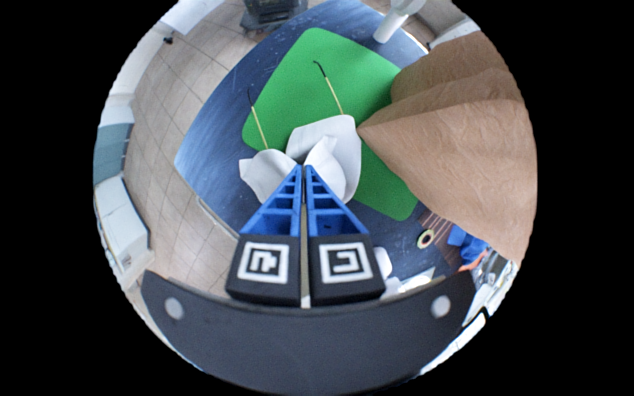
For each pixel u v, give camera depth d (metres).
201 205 0.342
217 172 0.283
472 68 0.059
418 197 0.286
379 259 0.302
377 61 0.245
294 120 0.267
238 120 0.266
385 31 0.192
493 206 0.072
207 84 0.905
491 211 0.077
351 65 0.248
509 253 0.054
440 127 0.083
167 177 1.033
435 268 0.354
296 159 0.255
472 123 0.054
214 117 0.262
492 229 0.085
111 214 0.504
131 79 0.531
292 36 0.234
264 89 0.254
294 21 0.223
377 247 0.315
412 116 0.105
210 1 0.493
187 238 1.151
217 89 0.251
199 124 0.263
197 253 1.183
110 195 0.578
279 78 0.251
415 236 0.322
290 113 0.265
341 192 0.205
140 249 0.914
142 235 0.939
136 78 0.639
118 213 0.657
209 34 0.781
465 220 0.151
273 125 0.268
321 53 0.242
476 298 0.603
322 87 0.257
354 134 0.237
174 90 0.881
